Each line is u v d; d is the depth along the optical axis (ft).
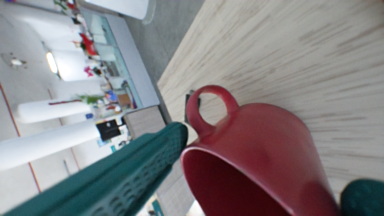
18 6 19.233
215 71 0.419
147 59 7.702
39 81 19.193
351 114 0.208
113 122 6.479
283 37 0.247
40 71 20.876
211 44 0.395
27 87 15.609
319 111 0.239
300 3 0.213
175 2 3.955
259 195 0.262
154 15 5.272
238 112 0.280
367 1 0.165
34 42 23.203
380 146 0.195
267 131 0.172
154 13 5.219
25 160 9.406
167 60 5.653
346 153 0.228
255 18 0.274
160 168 0.166
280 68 0.268
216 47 0.383
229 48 0.349
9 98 12.095
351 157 0.225
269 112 0.246
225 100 0.368
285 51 0.251
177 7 3.957
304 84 0.244
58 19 22.662
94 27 8.191
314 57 0.221
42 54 24.682
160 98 8.134
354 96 0.199
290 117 0.241
